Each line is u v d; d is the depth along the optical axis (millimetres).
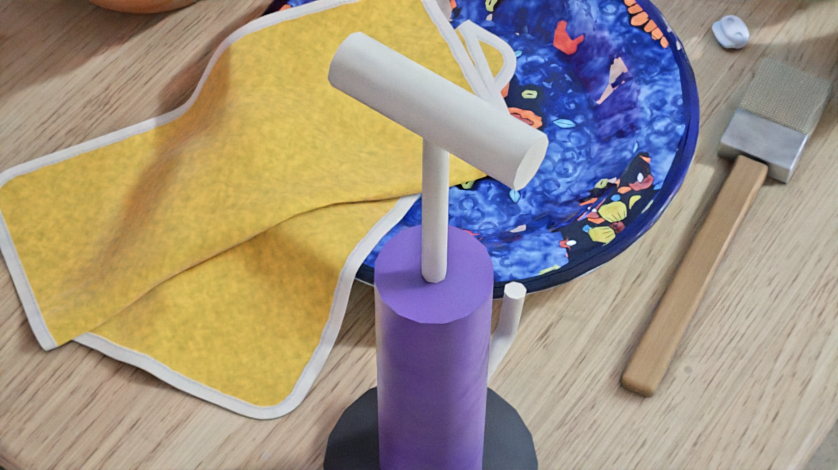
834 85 1062
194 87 1061
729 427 944
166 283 973
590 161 1019
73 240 1004
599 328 976
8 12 1092
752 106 1038
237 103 1009
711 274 982
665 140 1002
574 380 959
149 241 973
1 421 947
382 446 892
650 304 984
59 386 958
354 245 962
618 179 992
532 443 931
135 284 965
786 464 933
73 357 967
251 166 985
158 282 968
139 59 1072
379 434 890
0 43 1079
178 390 956
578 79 1049
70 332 965
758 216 1013
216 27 1085
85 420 947
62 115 1051
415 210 1002
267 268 975
